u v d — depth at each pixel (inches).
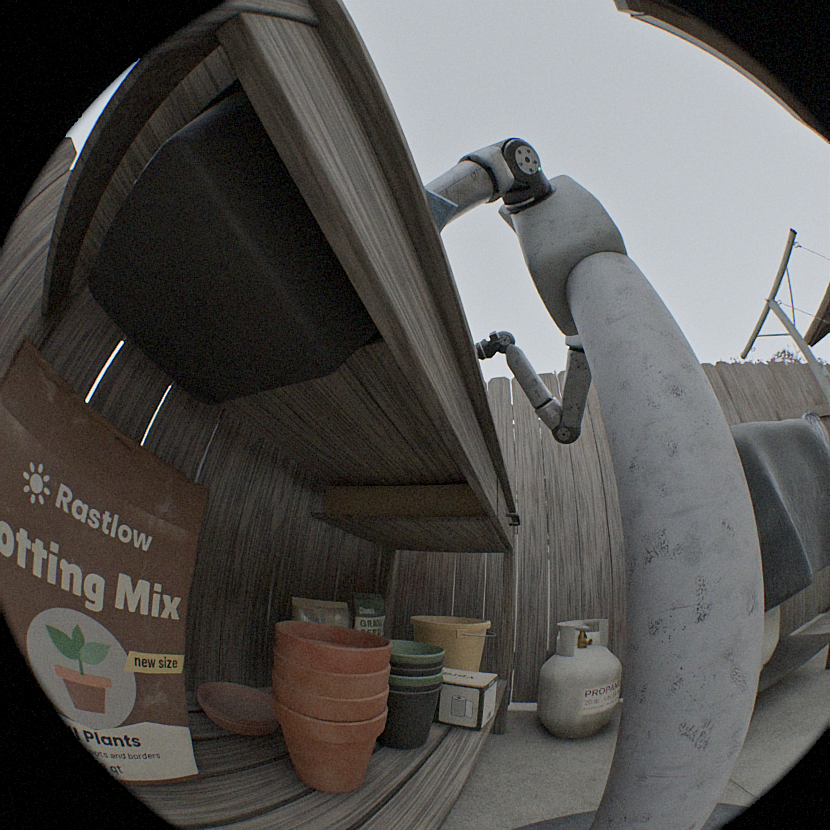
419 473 27.47
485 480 19.77
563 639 31.58
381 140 5.86
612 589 41.23
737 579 5.29
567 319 20.07
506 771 16.22
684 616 5.89
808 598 19.88
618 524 46.41
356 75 3.72
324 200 4.68
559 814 7.41
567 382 31.23
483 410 18.03
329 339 10.11
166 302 7.31
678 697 4.45
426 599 49.03
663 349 10.19
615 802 2.92
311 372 11.17
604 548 45.14
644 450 9.49
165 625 5.95
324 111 3.57
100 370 10.16
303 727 7.38
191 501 9.16
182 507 8.59
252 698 12.99
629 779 3.43
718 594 5.42
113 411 11.47
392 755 11.19
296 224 7.38
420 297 9.59
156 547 6.72
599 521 47.87
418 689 14.69
